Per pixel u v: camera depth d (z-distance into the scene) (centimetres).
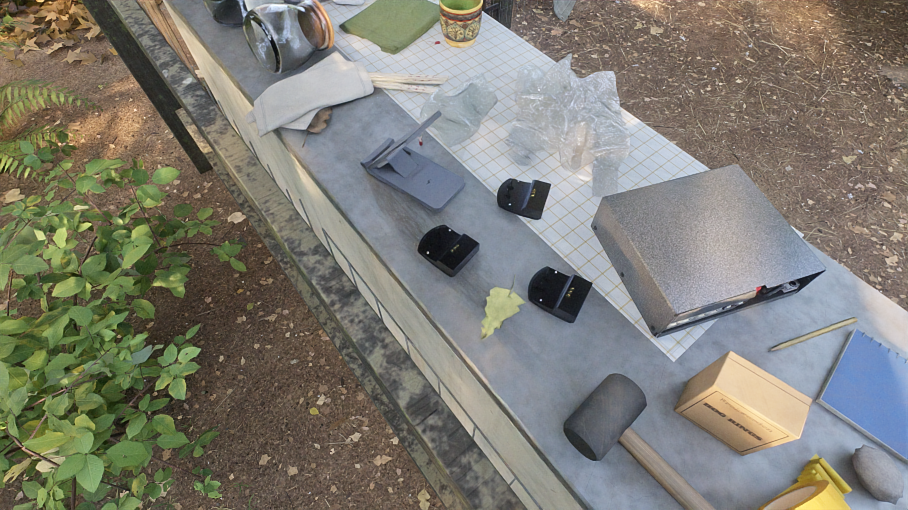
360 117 87.1
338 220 83.3
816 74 233.8
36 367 94.3
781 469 55.2
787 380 61.0
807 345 63.7
